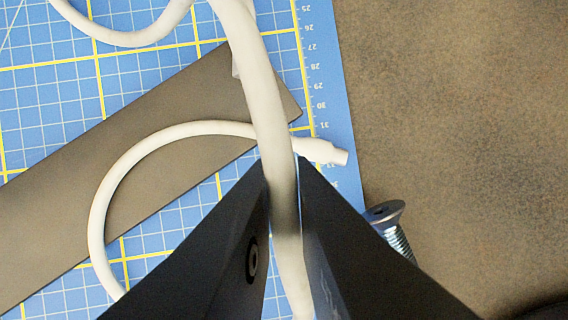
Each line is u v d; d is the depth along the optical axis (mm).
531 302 244
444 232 244
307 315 137
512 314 243
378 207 234
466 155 246
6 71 233
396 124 245
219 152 226
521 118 249
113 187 216
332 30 243
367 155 244
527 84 250
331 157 230
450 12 250
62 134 233
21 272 219
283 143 93
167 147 225
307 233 87
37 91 234
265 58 95
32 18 235
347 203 83
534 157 248
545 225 247
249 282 82
